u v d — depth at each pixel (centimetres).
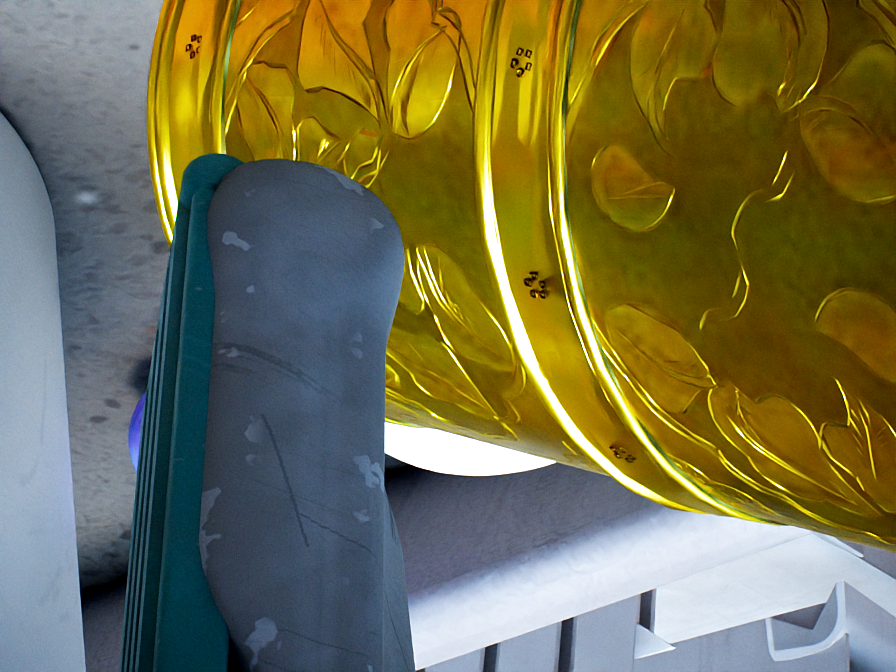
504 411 40.4
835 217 32.3
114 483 71.0
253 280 14.7
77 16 52.9
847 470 34.6
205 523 13.5
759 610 163.9
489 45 37.2
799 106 32.7
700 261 34.4
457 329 39.4
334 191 15.3
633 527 61.3
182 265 15.1
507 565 63.2
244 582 13.2
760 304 33.8
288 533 13.5
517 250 37.1
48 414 53.5
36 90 55.0
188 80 43.2
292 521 13.6
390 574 14.3
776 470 35.9
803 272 33.0
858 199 32.0
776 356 34.0
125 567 75.7
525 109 36.6
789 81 32.8
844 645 132.9
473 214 37.9
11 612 48.6
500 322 38.5
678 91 34.3
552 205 36.4
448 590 64.1
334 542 13.6
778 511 37.6
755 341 34.2
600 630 142.6
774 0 33.2
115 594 76.8
